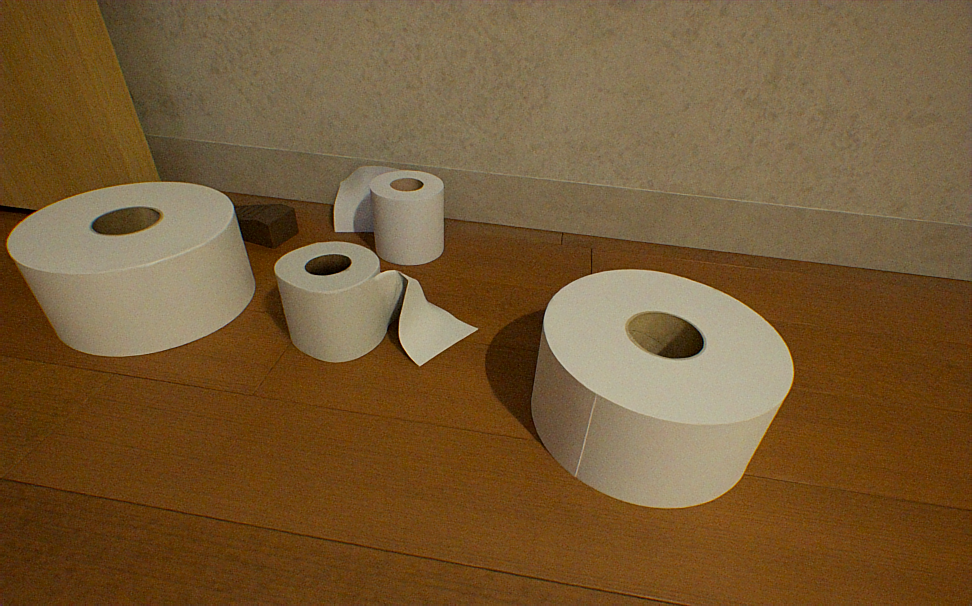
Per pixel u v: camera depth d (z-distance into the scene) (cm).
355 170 55.4
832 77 45.1
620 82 47.9
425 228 48.9
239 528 28.4
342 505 29.8
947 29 41.8
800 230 53.4
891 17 41.9
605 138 51.2
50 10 40.9
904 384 40.6
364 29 48.7
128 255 36.1
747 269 53.4
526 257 53.1
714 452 27.8
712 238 55.4
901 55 43.3
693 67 46.3
